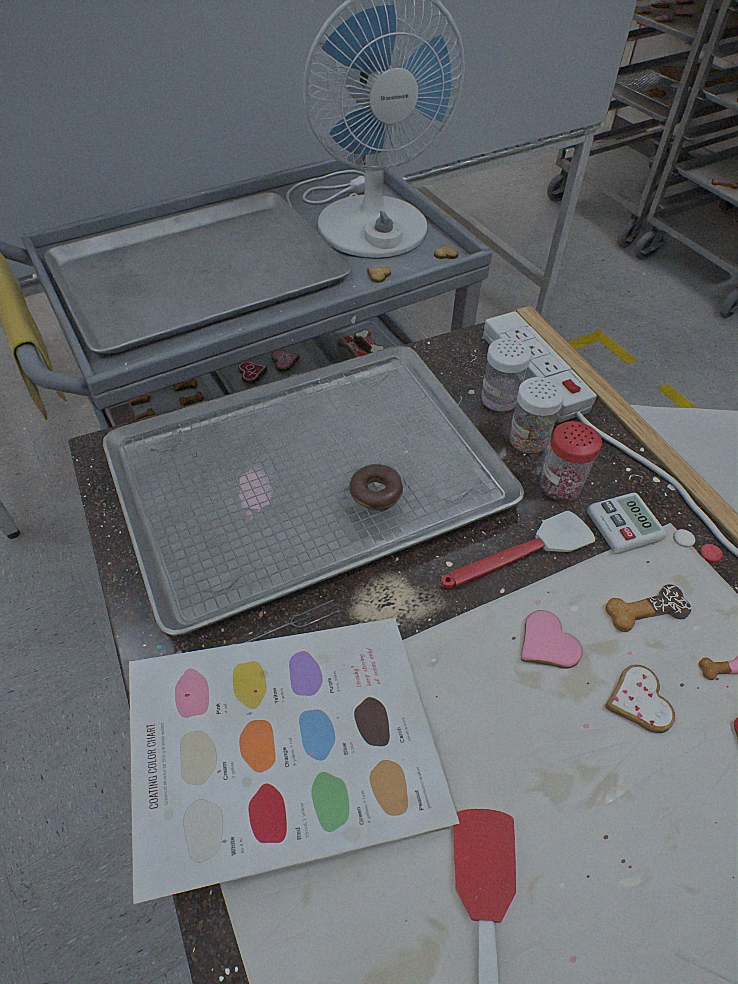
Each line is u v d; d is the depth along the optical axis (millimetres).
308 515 831
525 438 880
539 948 552
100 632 1682
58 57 1158
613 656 717
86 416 2167
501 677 701
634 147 3433
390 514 833
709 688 696
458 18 1471
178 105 1305
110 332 1087
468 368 1013
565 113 1800
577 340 2443
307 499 847
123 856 1366
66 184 1301
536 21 1571
